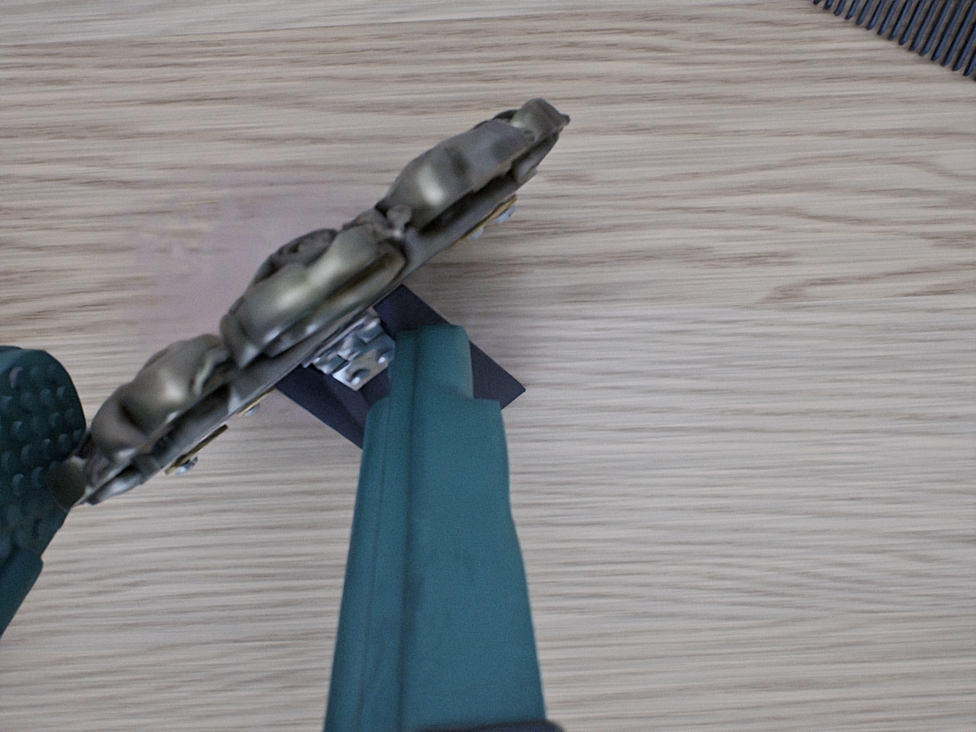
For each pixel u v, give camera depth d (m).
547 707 0.186
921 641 0.186
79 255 0.194
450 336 0.104
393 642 0.058
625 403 0.190
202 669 0.188
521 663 0.056
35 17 0.197
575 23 0.195
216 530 0.190
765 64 0.194
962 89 0.193
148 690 0.188
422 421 0.084
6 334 0.193
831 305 0.190
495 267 0.192
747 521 0.188
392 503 0.073
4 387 0.099
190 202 0.194
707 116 0.193
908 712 0.185
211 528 0.190
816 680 0.185
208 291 0.192
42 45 0.197
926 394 0.189
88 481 0.089
